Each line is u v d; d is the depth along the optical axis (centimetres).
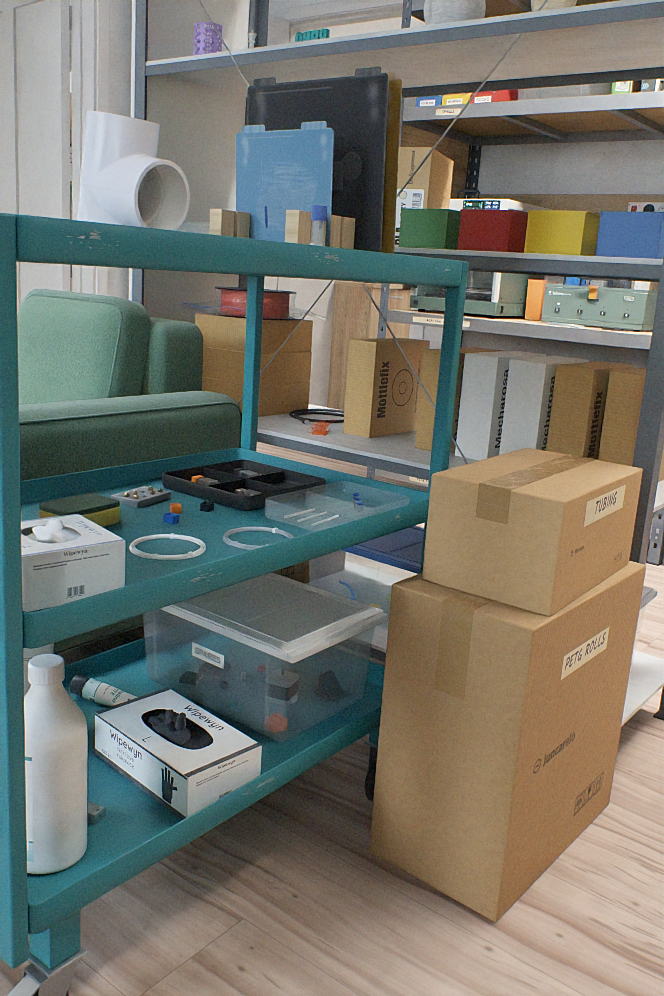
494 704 118.8
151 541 118.8
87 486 140.8
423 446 184.8
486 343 386.9
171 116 214.0
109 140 86.3
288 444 191.4
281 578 155.8
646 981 115.3
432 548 127.1
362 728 135.2
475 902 125.5
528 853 128.1
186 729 120.5
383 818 134.3
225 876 129.6
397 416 200.5
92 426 159.8
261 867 132.1
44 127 387.1
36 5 379.1
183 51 213.0
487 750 120.6
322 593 149.4
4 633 82.2
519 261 152.6
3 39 400.8
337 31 474.2
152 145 88.6
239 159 134.3
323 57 181.8
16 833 87.7
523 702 116.0
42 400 188.9
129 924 118.9
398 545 196.8
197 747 119.1
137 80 203.2
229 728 122.4
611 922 125.6
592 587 130.2
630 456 158.6
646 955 119.8
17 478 79.9
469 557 123.7
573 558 120.9
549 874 135.0
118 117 85.7
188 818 107.2
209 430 182.2
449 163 196.5
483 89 193.7
